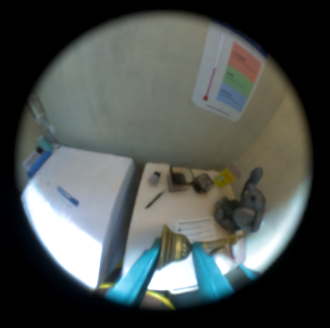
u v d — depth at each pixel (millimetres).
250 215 110
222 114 251
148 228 206
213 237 181
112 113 295
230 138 336
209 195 322
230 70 103
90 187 243
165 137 400
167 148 461
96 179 277
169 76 176
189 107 263
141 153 517
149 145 454
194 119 302
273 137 158
